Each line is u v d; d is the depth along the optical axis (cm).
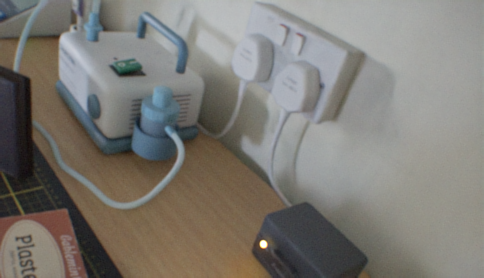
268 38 47.6
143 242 40.8
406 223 42.8
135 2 73.8
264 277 41.0
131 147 51.3
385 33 40.3
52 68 65.7
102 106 47.3
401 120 40.9
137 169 50.1
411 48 38.7
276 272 40.1
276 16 46.1
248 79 48.2
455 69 36.2
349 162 46.5
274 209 50.2
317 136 49.1
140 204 43.0
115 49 53.6
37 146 48.5
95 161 49.4
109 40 55.6
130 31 77.3
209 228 44.7
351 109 44.9
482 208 36.8
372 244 46.5
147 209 44.8
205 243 42.8
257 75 47.3
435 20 36.6
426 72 38.1
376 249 46.2
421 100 39.0
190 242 42.4
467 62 35.3
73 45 52.2
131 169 49.8
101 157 50.3
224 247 43.0
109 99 46.1
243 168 55.9
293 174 53.3
